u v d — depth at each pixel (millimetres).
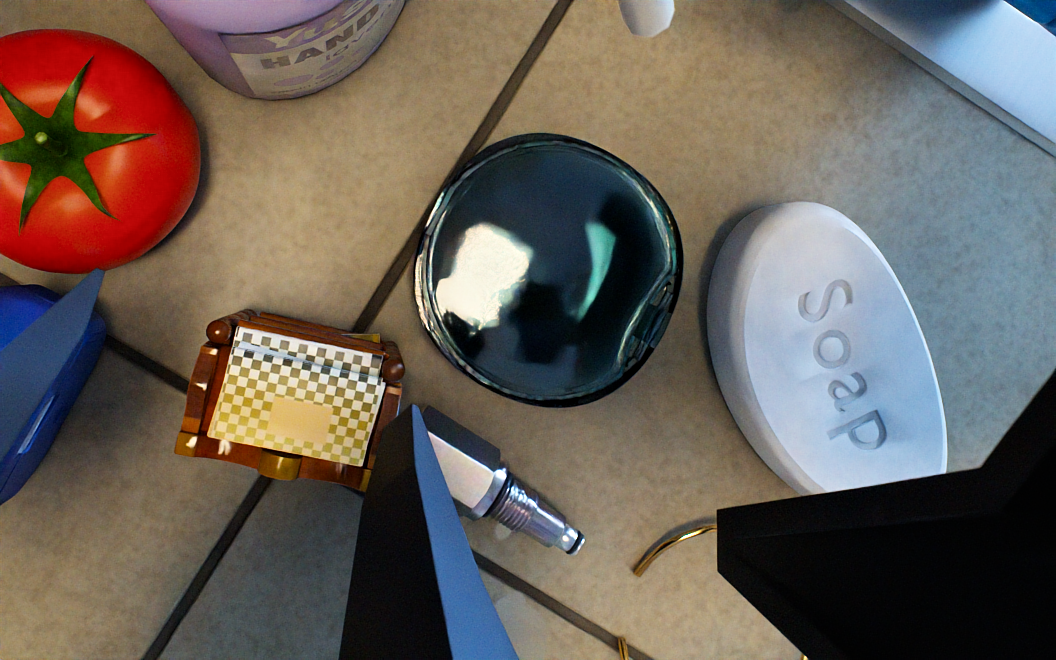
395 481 184
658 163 294
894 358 277
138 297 275
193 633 278
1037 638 120
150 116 235
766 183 298
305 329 246
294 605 281
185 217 276
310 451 209
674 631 296
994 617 125
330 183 281
